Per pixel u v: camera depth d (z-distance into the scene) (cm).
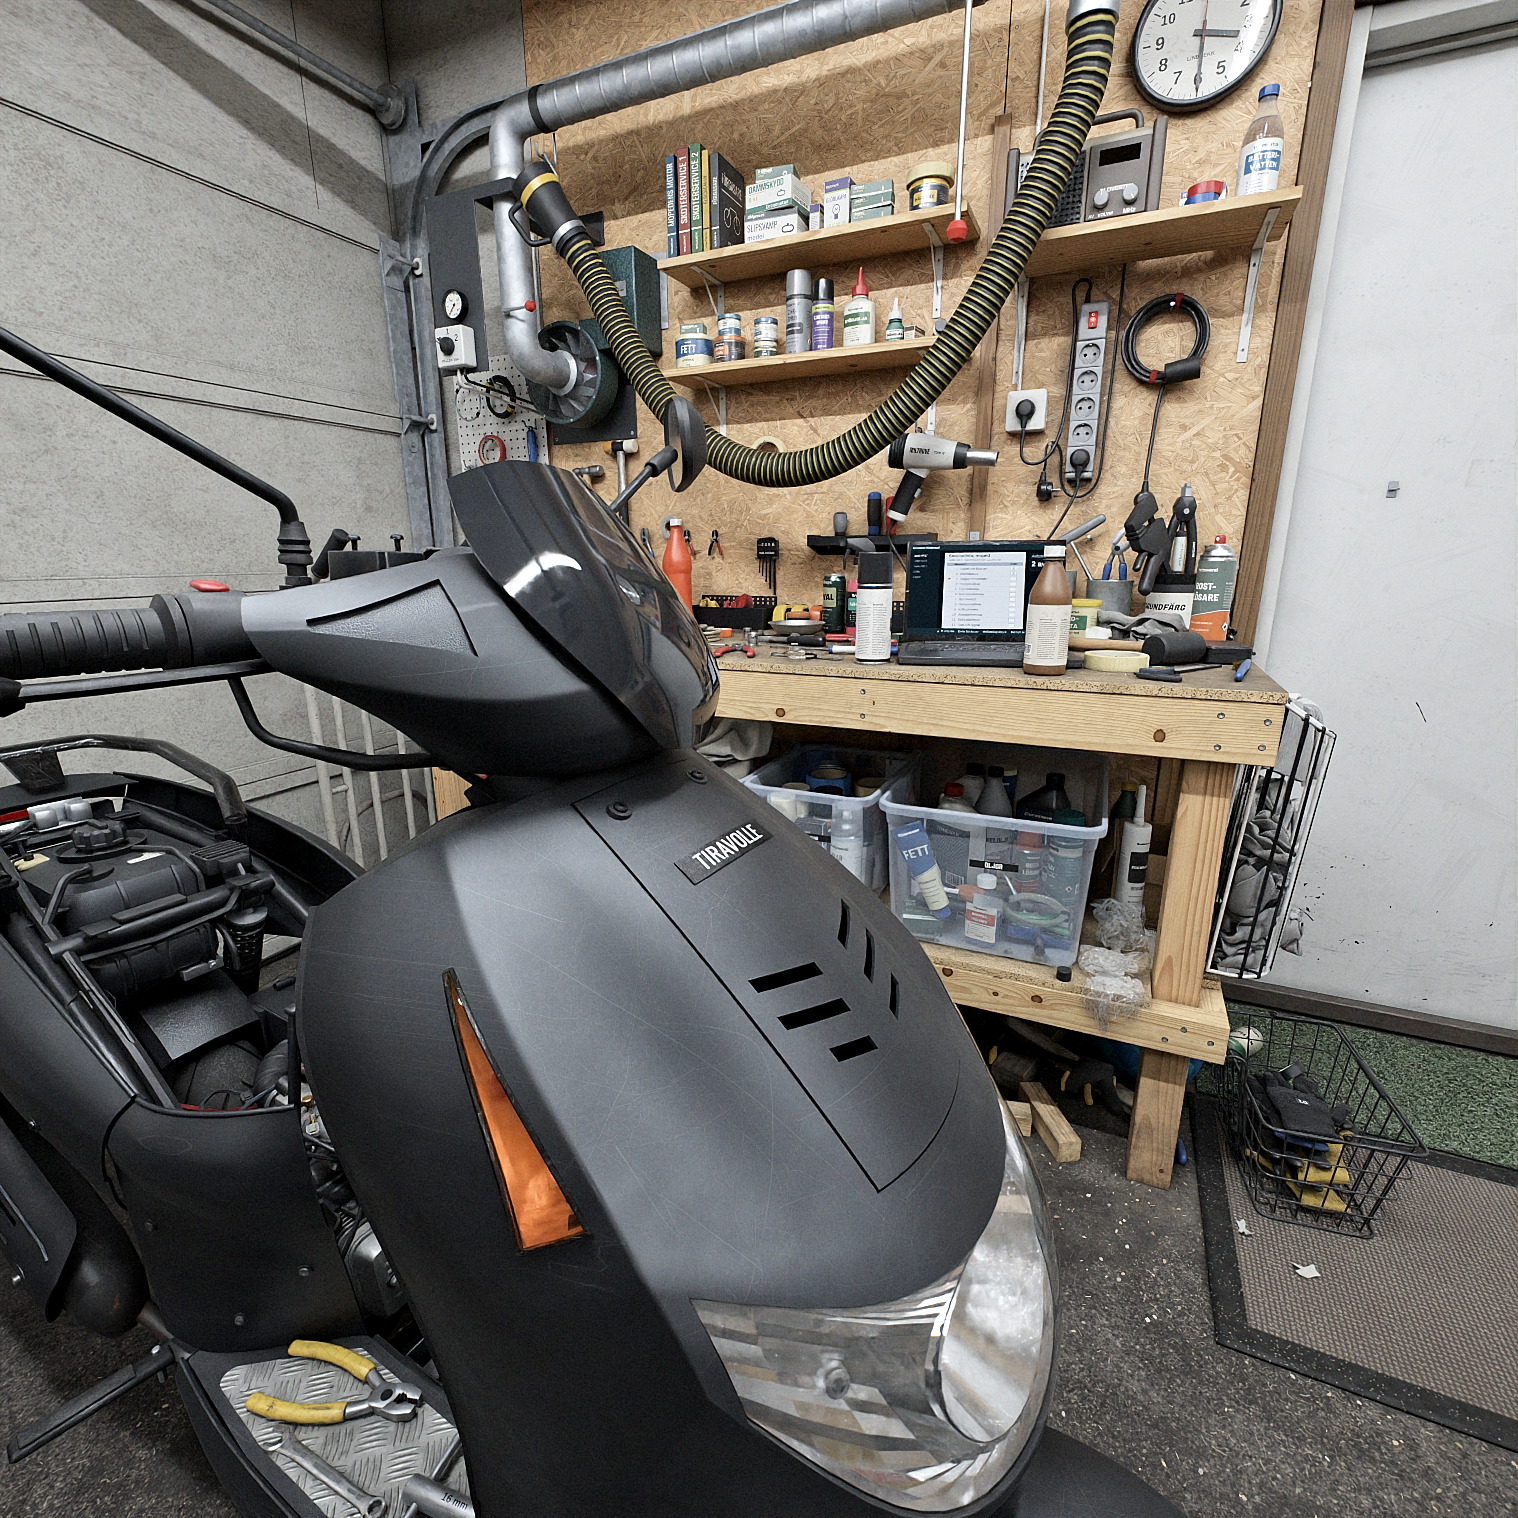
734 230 186.8
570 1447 41.7
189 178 179.6
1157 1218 132.3
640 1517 41.6
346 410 219.6
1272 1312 115.2
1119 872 150.2
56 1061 78.8
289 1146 74.8
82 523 167.8
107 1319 93.3
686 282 197.4
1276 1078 146.9
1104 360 166.8
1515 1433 99.2
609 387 209.2
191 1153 73.7
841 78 175.9
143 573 179.2
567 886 46.3
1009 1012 137.9
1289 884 127.6
